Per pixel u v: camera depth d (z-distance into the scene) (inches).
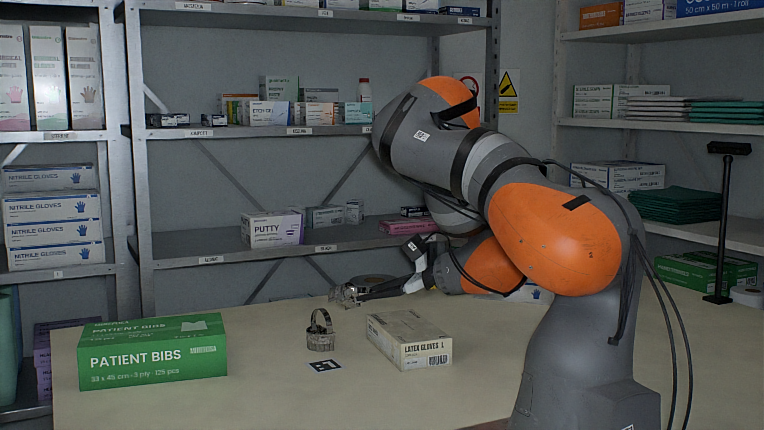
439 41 109.92
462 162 48.80
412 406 55.60
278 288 106.73
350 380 60.73
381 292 64.54
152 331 61.90
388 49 108.86
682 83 118.53
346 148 108.22
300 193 106.07
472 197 48.71
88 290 95.13
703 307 81.76
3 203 73.57
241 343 69.93
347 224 102.48
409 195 114.08
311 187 106.68
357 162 108.33
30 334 92.82
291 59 102.55
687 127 95.50
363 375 61.83
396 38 109.17
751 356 66.27
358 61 107.03
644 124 102.27
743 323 75.95
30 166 81.29
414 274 67.06
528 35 119.48
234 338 71.38
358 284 104.72
